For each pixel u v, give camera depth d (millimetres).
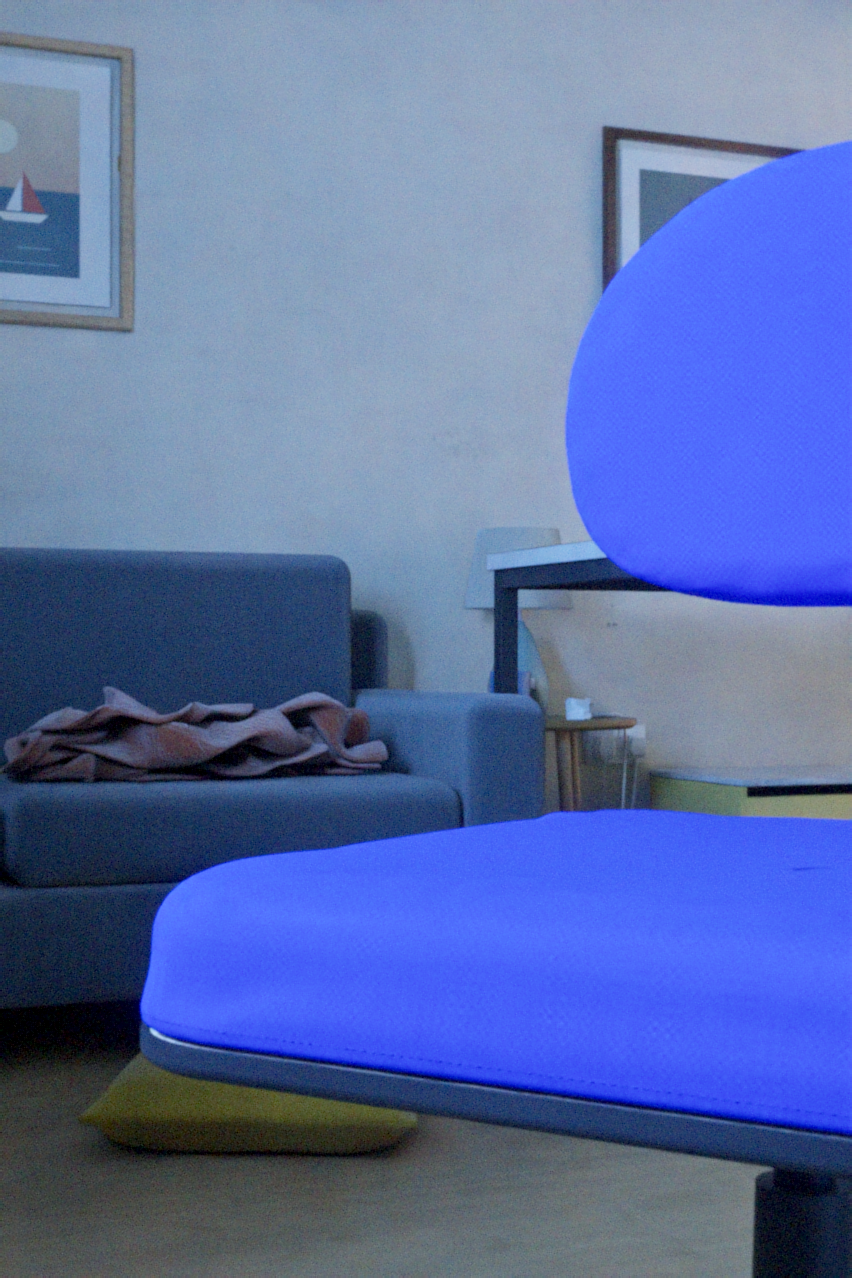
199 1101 2354
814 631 4313
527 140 4047
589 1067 624
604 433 1041
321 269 3868
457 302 3982
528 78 4049
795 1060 587
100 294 3683
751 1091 593
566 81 4083
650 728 4150
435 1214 2127
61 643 3311
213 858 2882
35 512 3643
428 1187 2236
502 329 4021
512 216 4032
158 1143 2366
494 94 4018
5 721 3272
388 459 3921
